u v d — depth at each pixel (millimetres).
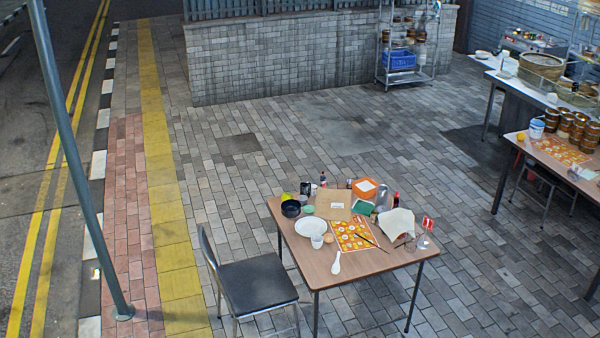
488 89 6305
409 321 2637
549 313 2754
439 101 5898
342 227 2486
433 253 2282
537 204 3849
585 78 5227
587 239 3387
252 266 2608
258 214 3811
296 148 4803
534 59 4196
